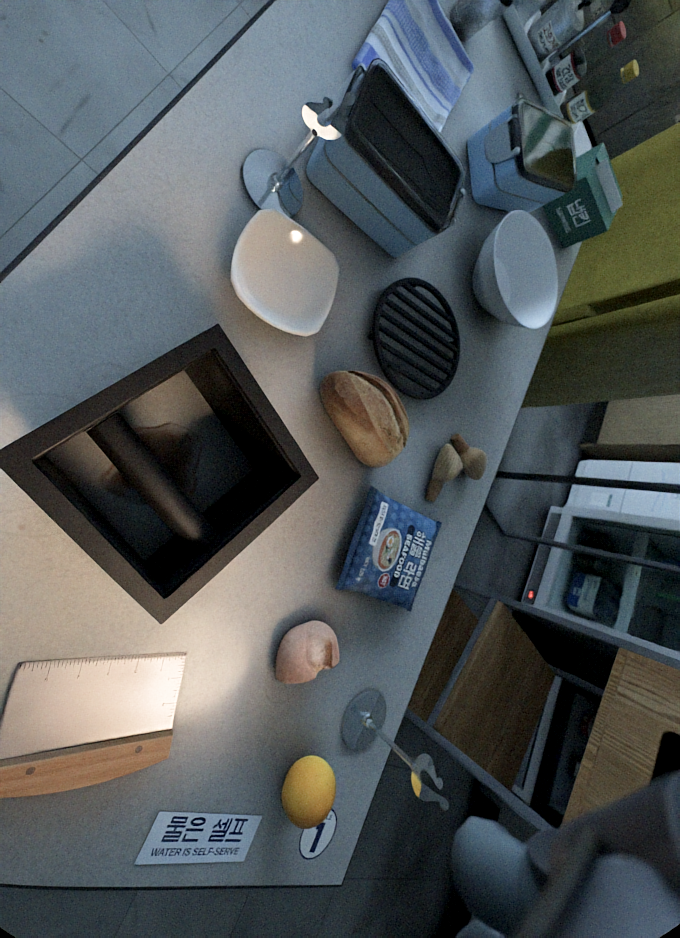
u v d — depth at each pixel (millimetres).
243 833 463
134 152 394
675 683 876
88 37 1012
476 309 710
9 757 336
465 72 655
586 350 1242
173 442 417
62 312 361
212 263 440
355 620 558
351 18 547
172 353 310
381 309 557
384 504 549
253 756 471
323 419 525
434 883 1774
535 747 1795
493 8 621
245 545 346
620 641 993
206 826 438
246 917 1268
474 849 84
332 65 530
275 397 486
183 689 424
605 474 2313
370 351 570
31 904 951
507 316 650
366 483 567
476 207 709
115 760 374
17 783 333
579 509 2121
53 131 970
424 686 1368
